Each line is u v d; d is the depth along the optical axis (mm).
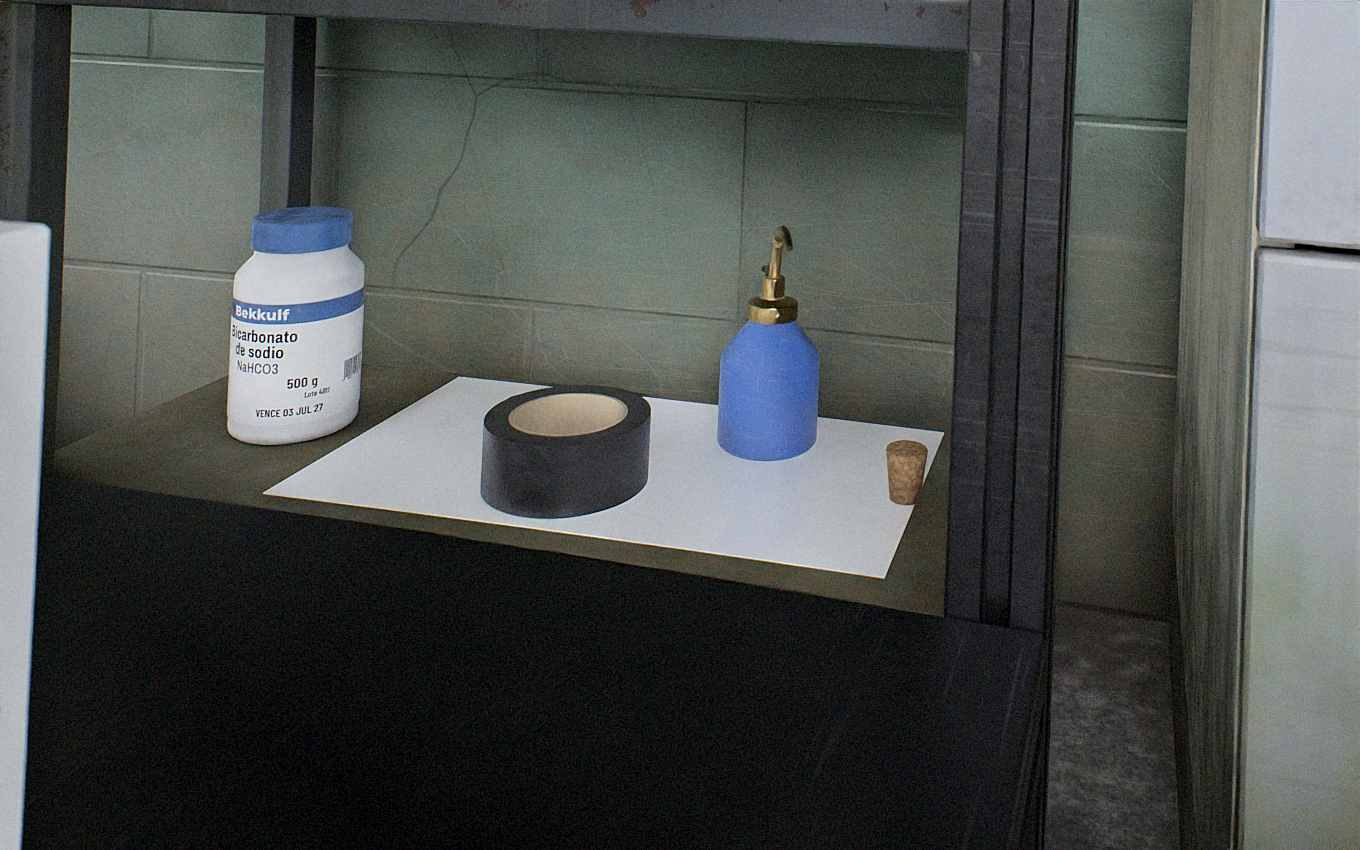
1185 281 879
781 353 905
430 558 559
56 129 843
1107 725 834
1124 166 969
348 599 523
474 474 864
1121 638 942
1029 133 513
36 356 284
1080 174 976
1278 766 421
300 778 413
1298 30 415
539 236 1077
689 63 1045
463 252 1092
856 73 1014
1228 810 456
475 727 441
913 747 437
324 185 1120
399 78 1103
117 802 400
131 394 1166
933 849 389
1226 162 563
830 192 1020
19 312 279
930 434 965
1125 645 932
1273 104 417
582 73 1066
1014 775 425
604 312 1065
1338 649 416
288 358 902
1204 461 631
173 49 1151
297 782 411
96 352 1173
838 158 1018
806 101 1023
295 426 906
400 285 1106
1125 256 970
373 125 1109
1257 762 422
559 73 1070
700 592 536
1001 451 528
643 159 1055
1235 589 455
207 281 1147
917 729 447
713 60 1040
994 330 523
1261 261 420
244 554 559
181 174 1151
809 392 915
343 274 927
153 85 1156
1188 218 872
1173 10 959
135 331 1164
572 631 503
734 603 528
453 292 1095
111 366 1170
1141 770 790
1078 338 979
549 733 438
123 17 1162
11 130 827
